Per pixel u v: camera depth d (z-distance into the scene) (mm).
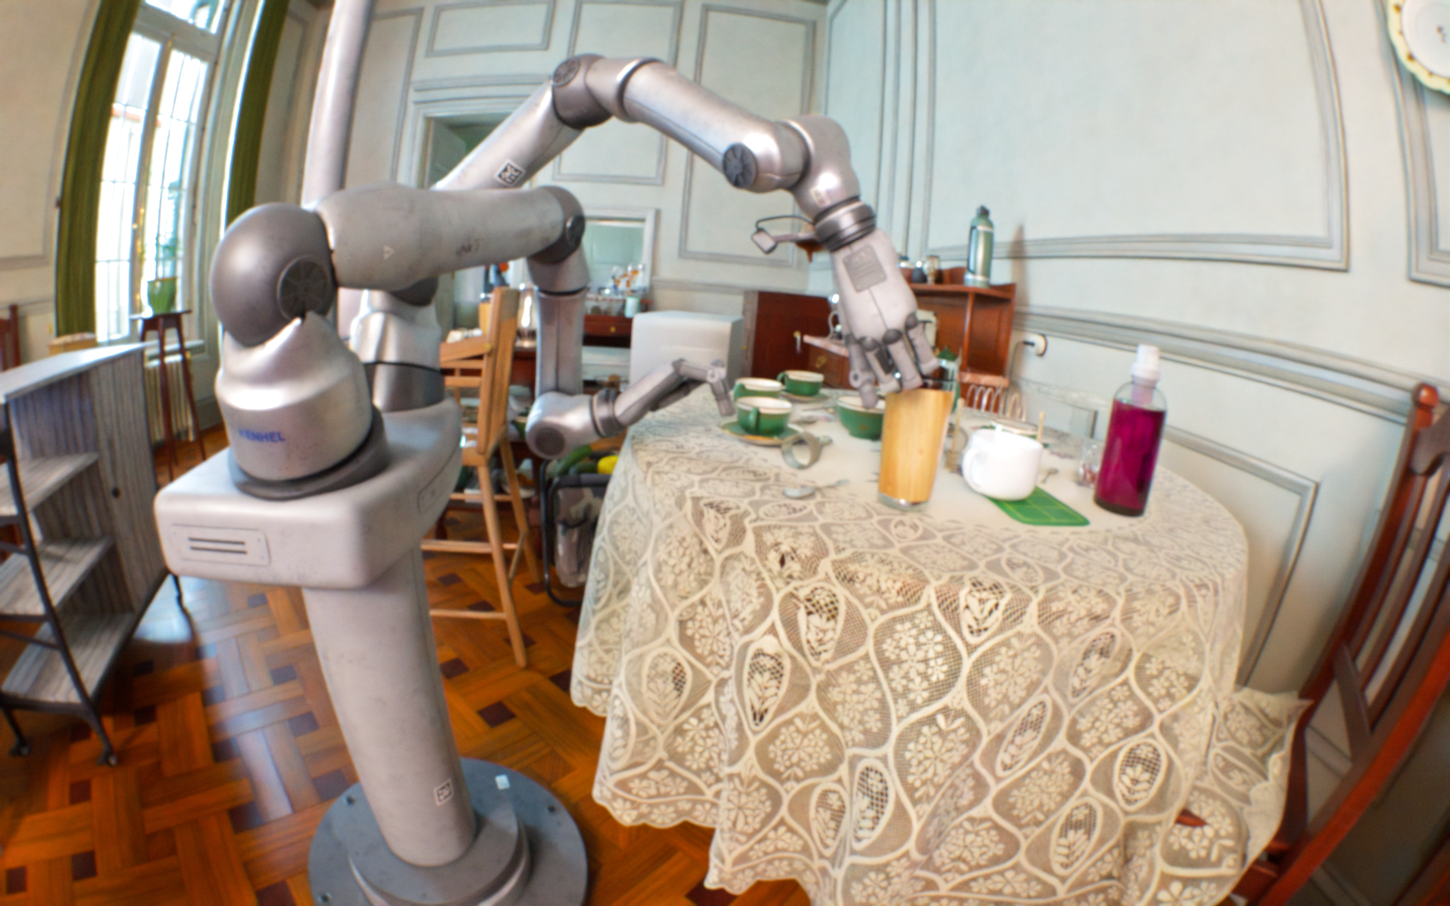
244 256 276
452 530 2167
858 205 514
